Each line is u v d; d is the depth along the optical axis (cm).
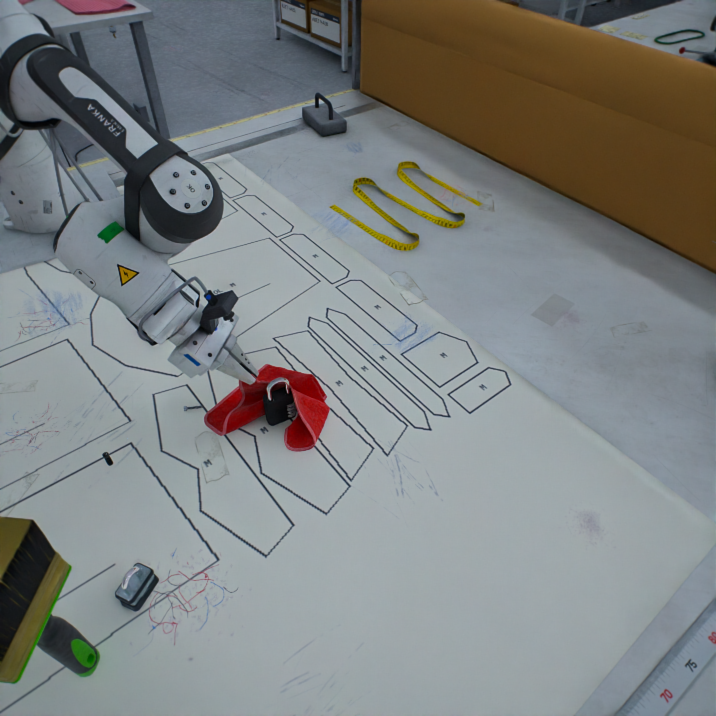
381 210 126.4
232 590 66.1
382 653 61.7
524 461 79.9
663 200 114.2
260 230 119.5
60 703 57.6
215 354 73.2
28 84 59.8
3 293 102.8
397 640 62.7
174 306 65.6
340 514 73.4
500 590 66.9
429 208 127.5
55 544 69.5
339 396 87.5
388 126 157.8
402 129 156.7
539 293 106.9
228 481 76.4
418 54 148.2
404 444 81.5
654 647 62.9
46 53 59.6
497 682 60.0
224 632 62.8
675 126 105.6
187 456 79.1
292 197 129.4
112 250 65.7
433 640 62.8
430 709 58.1
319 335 97.1
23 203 111.2
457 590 66.8
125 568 67.6
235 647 61.8
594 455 81.0
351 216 124.3
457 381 90.4
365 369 91.7
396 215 125.1
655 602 66.4
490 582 67.6
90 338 95.2
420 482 77.1
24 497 73.9
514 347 96.3
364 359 93.3
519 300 105.3
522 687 59.7
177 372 90.2
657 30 249.9
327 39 426.0
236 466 78.1
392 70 158.9
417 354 94.5
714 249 111.0
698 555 70.7
